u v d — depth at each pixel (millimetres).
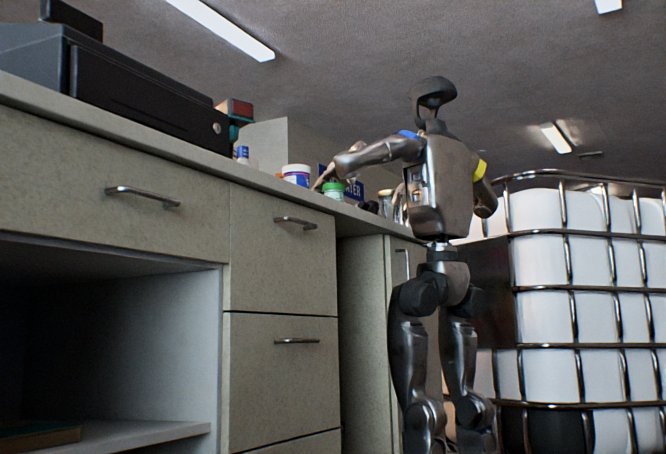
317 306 1594
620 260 2706
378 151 1821
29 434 979
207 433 1264
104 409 1394
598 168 8877
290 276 1501
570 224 2628
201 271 1328
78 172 1008
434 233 1881
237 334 1307
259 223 1414
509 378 2634
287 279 1489
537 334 2541
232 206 1336
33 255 1063
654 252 2795
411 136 1862
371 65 5430
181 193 1205
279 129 6591
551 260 2572
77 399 1434
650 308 2695
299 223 1485
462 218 1925
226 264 1314
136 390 1361
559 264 2575
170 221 1171
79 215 1001
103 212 1042
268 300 1413
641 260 2732
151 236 1127
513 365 2618
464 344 1949
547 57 5399
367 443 1958
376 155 1818
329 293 1654
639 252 2741
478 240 2793
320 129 6985
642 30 5015
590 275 2626
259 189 1427
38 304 1534
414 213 1906
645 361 2666
